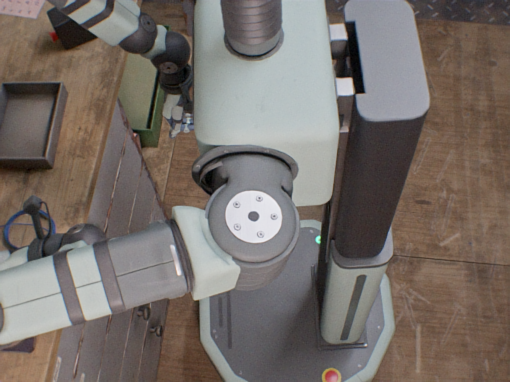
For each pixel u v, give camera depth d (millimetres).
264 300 1789
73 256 681
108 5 994
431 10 2463
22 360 1051
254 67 752
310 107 726
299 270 1818
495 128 2243
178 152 2272
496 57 2362
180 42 1106
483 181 2165
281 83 741
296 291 1794
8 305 670
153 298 692
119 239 691
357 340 1711
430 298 2016
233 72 752
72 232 962
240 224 697
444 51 2383
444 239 2091
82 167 1189
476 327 1971
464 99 2296
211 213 705
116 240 690
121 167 1395
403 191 2166
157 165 1902
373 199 967
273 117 724
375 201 974
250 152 738
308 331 1748
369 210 1002
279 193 723
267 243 694
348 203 999
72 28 1253
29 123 1231
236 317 1774
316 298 1776
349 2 845
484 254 2063
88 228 967
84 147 1206
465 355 1939
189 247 687
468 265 2051
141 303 693
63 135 1219
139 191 1550
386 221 1047
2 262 999
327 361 1713
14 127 1230
